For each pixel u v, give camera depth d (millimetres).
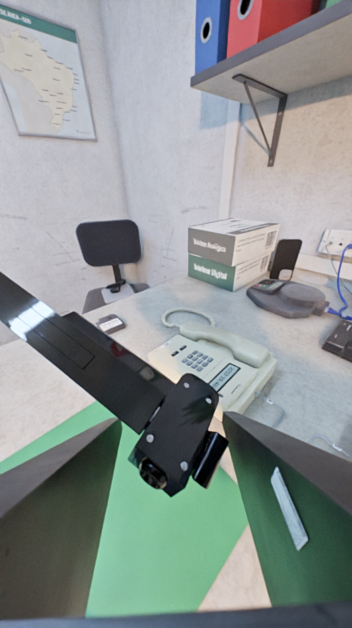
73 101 1086
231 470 272
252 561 207
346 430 310
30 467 55
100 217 1421
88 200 1330
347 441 297
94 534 73
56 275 1387
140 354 463
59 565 52
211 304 638
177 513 238
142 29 892
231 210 910
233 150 787
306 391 368
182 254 1267
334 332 457
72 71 1039
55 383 403
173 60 844
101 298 1299
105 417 339
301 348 461
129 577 200
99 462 81
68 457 61
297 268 798
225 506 241
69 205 1272
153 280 1651
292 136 654
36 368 438
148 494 253
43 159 1107
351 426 314
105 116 1209
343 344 424
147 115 1053
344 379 387
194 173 978
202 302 650
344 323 483
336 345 426
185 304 643
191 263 788
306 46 396
